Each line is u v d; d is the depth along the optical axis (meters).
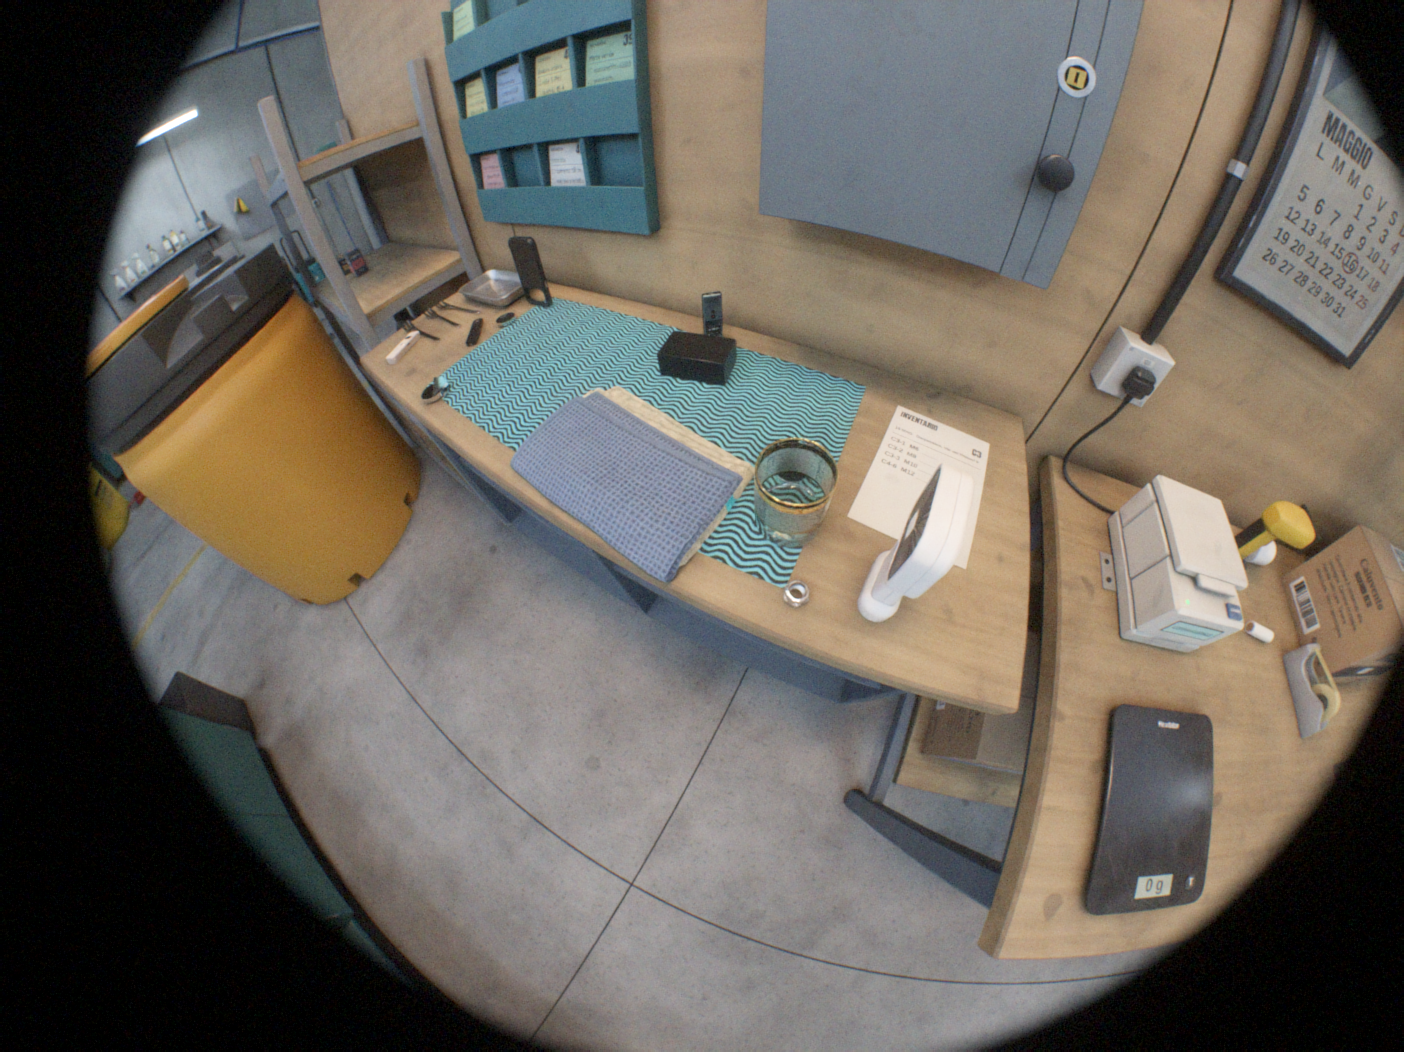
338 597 0.887
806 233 0.511
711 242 0.583
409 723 0.689
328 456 0.827
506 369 0.567
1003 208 0.300
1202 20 0.122
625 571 0.740
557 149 0.551
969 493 0.232
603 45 0.395
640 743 0.814
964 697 0.269
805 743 0.843
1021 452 0.485
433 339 0.631
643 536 0.358
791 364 0.598
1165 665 0.282
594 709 0.866
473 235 0.824
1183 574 0.277
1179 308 0.323
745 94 0.403
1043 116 0.228
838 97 0.295
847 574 0.362
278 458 0.634
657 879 0.535
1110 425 0.473
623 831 0.623
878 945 0.395
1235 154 0.180
